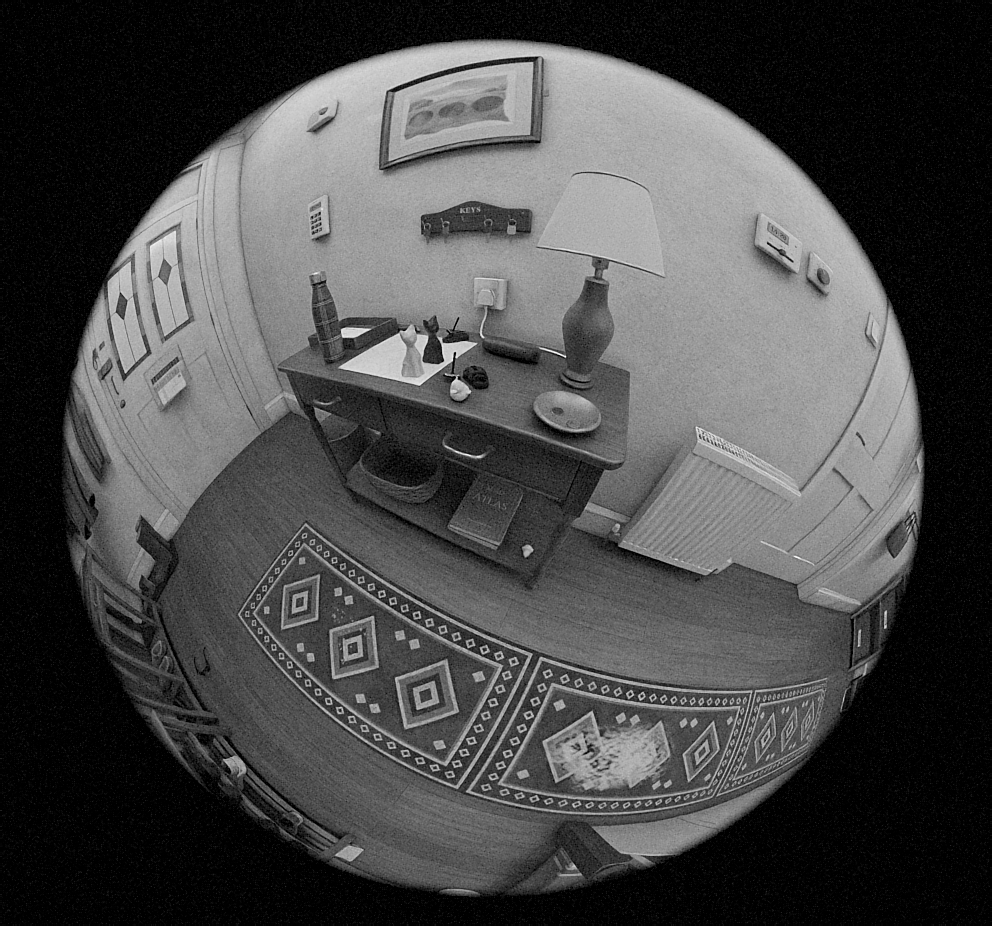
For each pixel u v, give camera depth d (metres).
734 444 0.613
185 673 0.359
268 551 1.007
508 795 0.409
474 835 0.240
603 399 0.518
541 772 0.483
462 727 0.621
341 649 0.772
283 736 0.420
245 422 1.437
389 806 0.313
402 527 1.184
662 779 0.341
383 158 0.368
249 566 0.928
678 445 0.728
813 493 0.555
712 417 0.608
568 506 0.543
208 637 0.591
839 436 0.317
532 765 0.508
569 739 0.578
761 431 0.531
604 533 1.153
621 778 0.406
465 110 0.213
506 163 0.356
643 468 0.854
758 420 0.519
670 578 1.018
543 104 0.164
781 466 0.539
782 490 0.480
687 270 0.395
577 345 0.461
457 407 0.472
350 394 0.607
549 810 0.338
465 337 0.689
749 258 0.269
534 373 0.574
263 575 0.912
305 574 0.962
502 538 0.911
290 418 1.743
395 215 0.549
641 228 0.241
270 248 0.735
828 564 0.582
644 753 0.473
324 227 0.597
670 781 0.317
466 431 0.523
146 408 0.567
